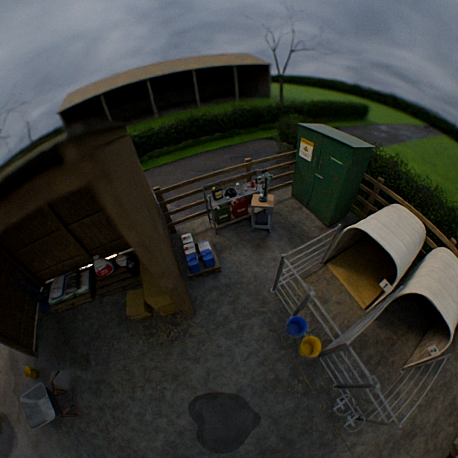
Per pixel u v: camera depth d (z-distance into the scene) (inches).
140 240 54.07
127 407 66.39
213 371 82.78
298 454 41.09
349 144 94.71
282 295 110.69
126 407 66.31
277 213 165.36
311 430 50.48
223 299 114.13
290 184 179.78
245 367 82.73
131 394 72.62
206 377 80.58
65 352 87.22
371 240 125.49
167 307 101.73
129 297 109.20
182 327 102.87
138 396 72.11
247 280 122.00
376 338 77.02
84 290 115.99
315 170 134.67
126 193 49.68
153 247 63.45
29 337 85.08
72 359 84.31
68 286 110.81
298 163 150.98
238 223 161.85
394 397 46.07
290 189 189.68
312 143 125.58
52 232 108.68
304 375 74.13
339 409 54.90
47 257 118.62
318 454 37.74
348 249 123.53
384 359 66.13
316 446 42.14
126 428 56.25
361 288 100.02
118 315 110.09
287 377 75.26
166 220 150.51
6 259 91.87
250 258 134.56
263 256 134.35
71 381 72.51
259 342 91.87
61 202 100.56
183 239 133.36
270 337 93.01
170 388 76.48
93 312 111.64
